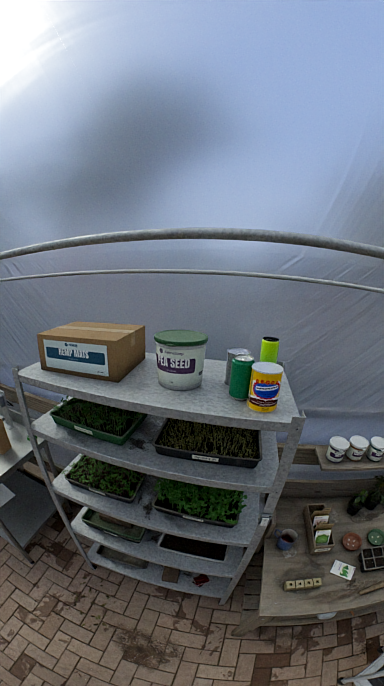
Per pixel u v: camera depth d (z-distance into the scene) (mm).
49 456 1451
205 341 717
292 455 572
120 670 415
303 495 1055
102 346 737
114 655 520
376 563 518
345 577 538
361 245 482
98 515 1116
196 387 748
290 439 562
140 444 814
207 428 856
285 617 486
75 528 1020
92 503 872
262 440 849
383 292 805
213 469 704
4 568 911
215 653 584
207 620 840
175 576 1041
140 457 747
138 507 887
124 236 623
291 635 629
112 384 745
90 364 763
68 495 889
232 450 760
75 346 757
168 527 795
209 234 572
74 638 576
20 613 611
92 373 770
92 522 1059
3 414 1438
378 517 795
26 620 577
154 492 983
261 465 714
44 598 807
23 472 1865
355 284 838
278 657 483
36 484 1647
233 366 660
